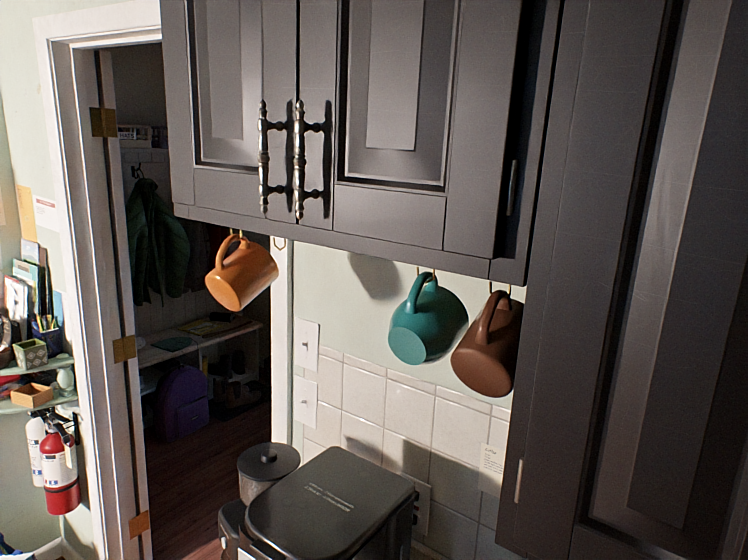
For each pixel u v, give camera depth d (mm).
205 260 3588
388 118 552
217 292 876
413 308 647
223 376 3588
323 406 1167
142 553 2192
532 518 542
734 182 390
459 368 626
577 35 449
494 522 959
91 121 1681
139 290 3282
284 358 1192
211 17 678
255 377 3959
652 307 441
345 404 1125
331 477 887
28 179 1816
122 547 2077
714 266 407
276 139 650
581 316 472
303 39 596
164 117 3351
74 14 1419
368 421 1096
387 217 575
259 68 655
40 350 1770
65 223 1692
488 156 494
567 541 524
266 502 821
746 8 368
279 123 637
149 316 3525
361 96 570
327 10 569
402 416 1038
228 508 1018
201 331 3603
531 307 519
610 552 500
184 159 766
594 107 433
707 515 449
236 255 876
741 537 433
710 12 382
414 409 1017
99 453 1929
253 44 651
